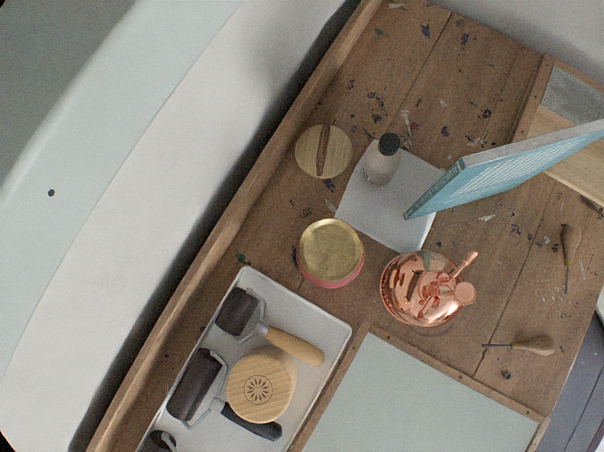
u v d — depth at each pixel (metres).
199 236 0.519
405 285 0.420
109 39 0.051
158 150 0.329
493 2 0.572
